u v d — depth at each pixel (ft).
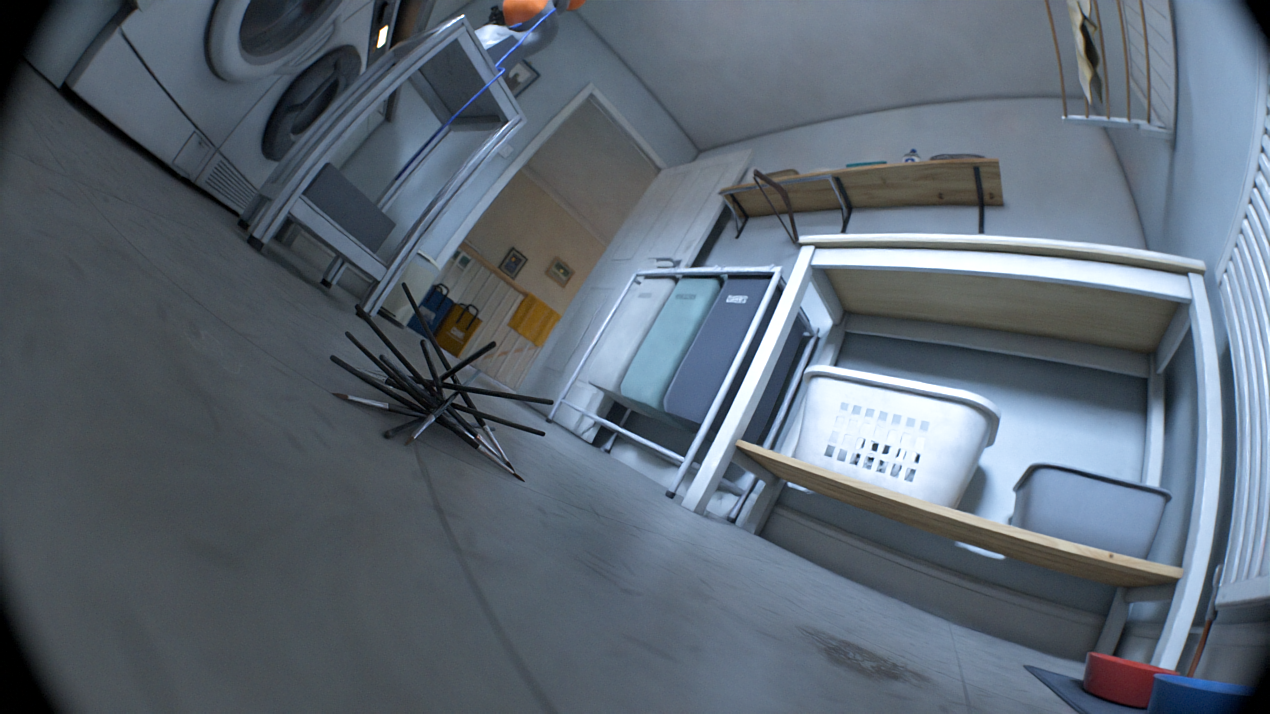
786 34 5.607
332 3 1.521
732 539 2.291
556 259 16.472
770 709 0.337
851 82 5.856
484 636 0.278
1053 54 2.681
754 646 0.553
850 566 3.018
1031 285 2.278
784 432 4.338
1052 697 0.435
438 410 0.860
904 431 2.428
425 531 0.410
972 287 2.788
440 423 0.989
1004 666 0.813
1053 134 3.186
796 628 0.761
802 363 4.465
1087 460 1.929
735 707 0.323
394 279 2.779
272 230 1.737
